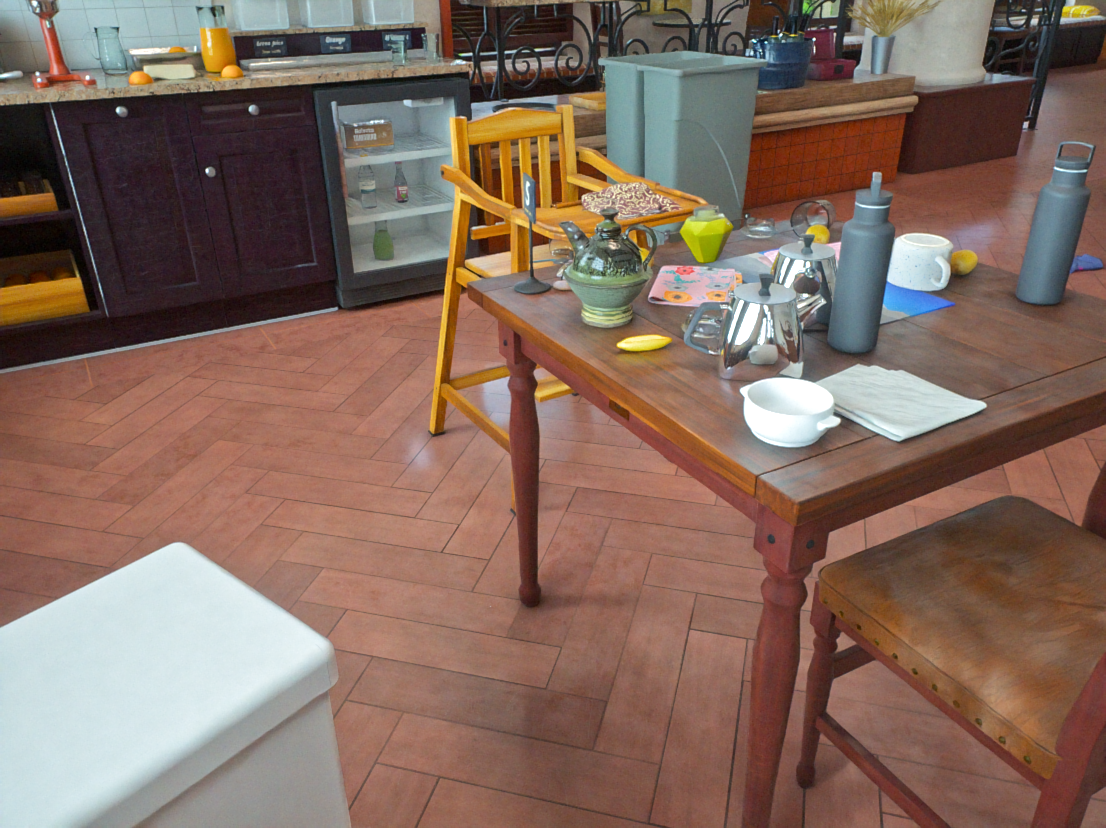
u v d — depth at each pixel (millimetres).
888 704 1744
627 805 1547
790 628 1195
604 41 7683
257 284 3443
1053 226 1483
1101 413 1392
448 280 2484
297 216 3417
